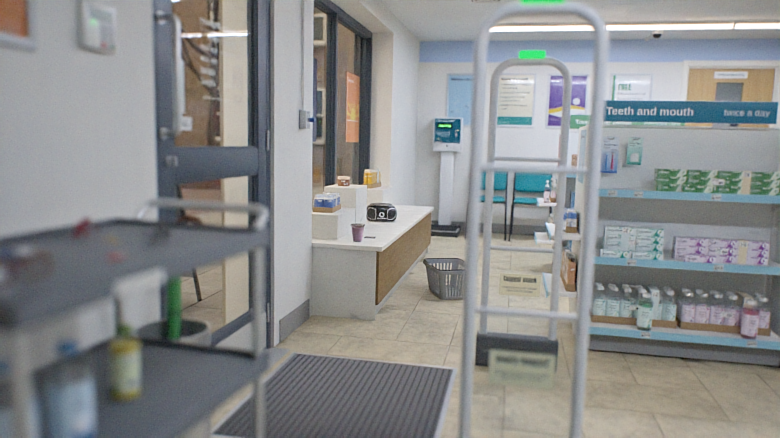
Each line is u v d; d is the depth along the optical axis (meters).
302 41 3.431
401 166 6.659
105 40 1.767
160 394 1.312
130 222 1.598
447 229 7.282
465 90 7.387
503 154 7.393
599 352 3.301
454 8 5.544
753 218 3.329
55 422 1.040
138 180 2.011
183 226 1.555
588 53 7.055
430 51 7.418
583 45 7.055
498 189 7.359
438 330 3.615
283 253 3.329
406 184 7.026
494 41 7.251
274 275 3.217
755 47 6.697
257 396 1.529
